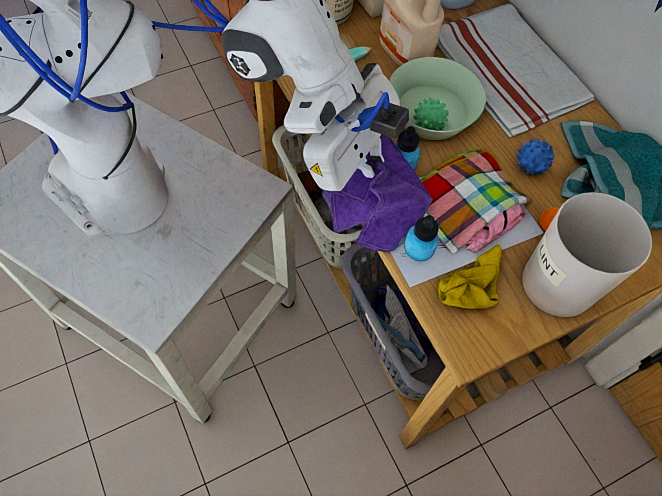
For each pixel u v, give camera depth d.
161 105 1.857
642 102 1.060
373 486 1.358
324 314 1.552
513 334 0.906
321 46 0.772
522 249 0.977
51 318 1.512
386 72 1.151
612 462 1.410
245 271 1.600
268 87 1.377
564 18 1.153
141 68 0.776
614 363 1.394
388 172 0.963
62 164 0.993
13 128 1.788
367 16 1.222
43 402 1.413
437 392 1.025
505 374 1.498
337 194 0.996
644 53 1.019
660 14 0.964
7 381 1.432
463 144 1.076
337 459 1.382
